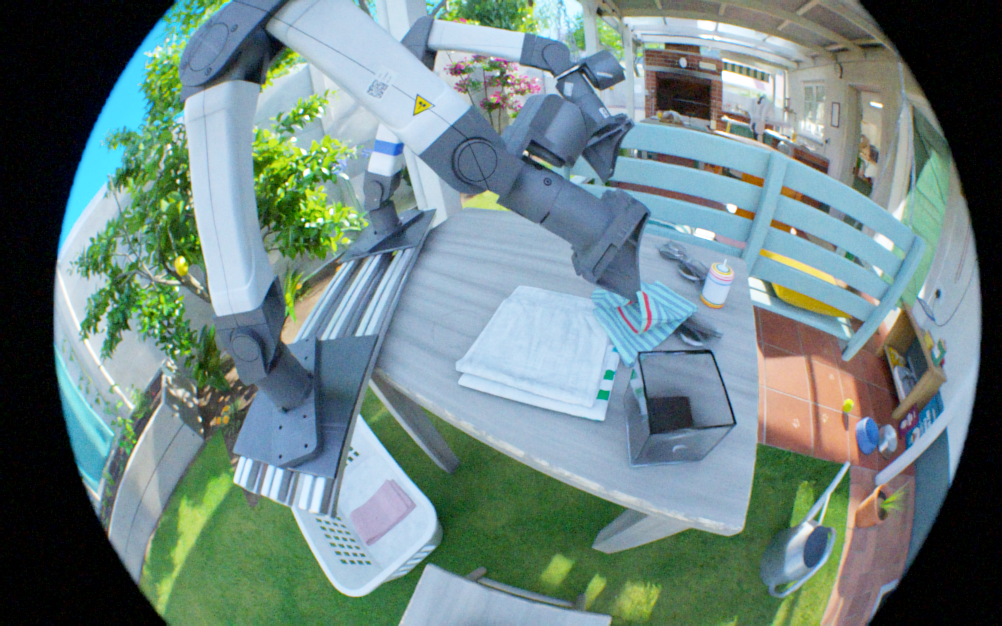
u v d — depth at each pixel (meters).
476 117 0.186
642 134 0.595
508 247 0.557
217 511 0.652
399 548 0.722
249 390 1.285
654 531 0.312
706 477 0.210
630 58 2.662
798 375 0.969
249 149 0.139
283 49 0.115
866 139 1.709
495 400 0.311
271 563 0.572
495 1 5.044
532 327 0.376
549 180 0.251
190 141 0.083
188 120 0.070
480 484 0.904
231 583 0.391
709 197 0.620
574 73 0.377
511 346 0.355
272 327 0.211
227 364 1.468
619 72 0.361
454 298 0.455
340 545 0.708
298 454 0.219
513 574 0.660
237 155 0.124
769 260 0.628
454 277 0.500
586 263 0.281
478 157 0.201
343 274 0.511
